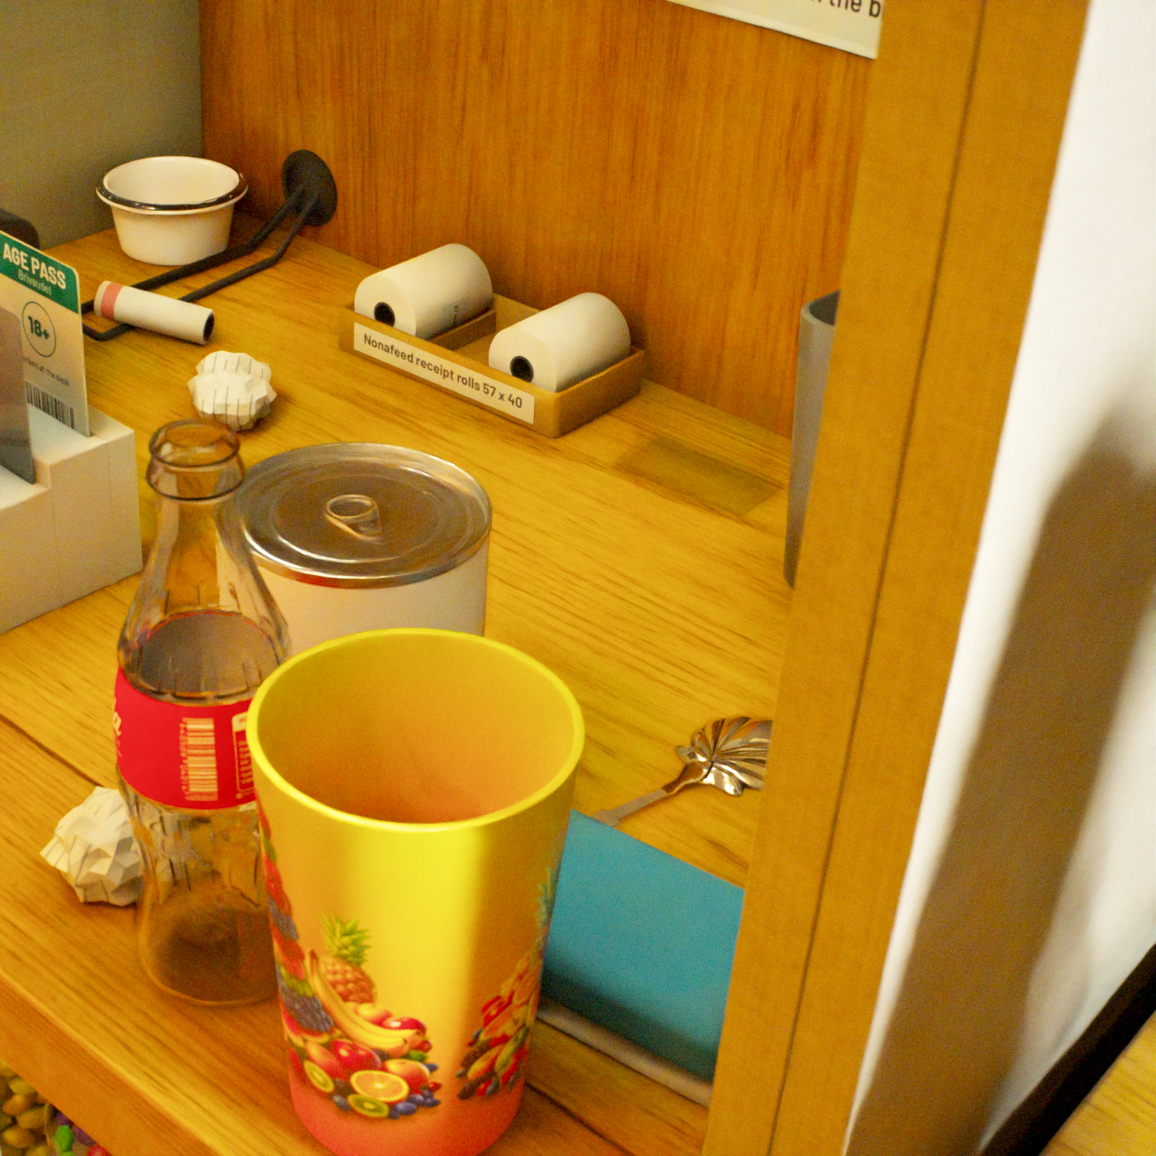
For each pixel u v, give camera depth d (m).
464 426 0.844
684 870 0.556
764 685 0.688
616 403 0.868
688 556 0.761
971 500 0.322
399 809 0.505
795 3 0.757
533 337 0.830
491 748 0.490
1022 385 0.309
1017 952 0.458
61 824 0.566
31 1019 0.534
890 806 0.361
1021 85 0.285
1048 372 0.316
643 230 0.862
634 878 0.551
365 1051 0.460
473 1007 0.455
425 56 0.908
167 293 0.946
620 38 0.827
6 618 0.682
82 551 0.697
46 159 0.963
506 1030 0.471
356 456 0.592
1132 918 0.551
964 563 0.328
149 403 0.844
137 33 0.976
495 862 0.427
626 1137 0.503
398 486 0.578
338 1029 0.459
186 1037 0.523
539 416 0.837
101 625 0.693
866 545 0.341
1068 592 0.373
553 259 0.905
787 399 0.846
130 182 0.997
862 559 0.342
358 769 0.494
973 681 0.349
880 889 0.372
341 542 0.548
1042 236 0.293
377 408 0.853
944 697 0.342
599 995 0.519
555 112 0.869
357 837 0.417
